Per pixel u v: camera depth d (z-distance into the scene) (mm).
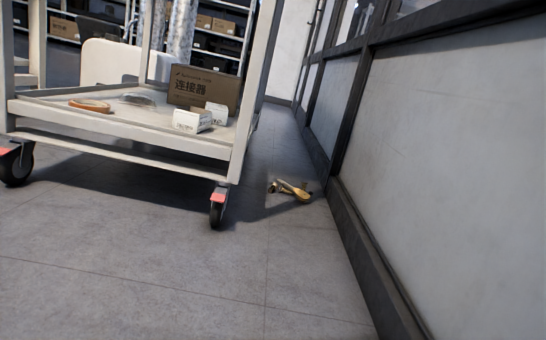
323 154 1572
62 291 521
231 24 5560
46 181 855
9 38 709
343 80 1532
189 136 787
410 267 589
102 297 527
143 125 779
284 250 800
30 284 520
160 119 947
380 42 983
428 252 544
